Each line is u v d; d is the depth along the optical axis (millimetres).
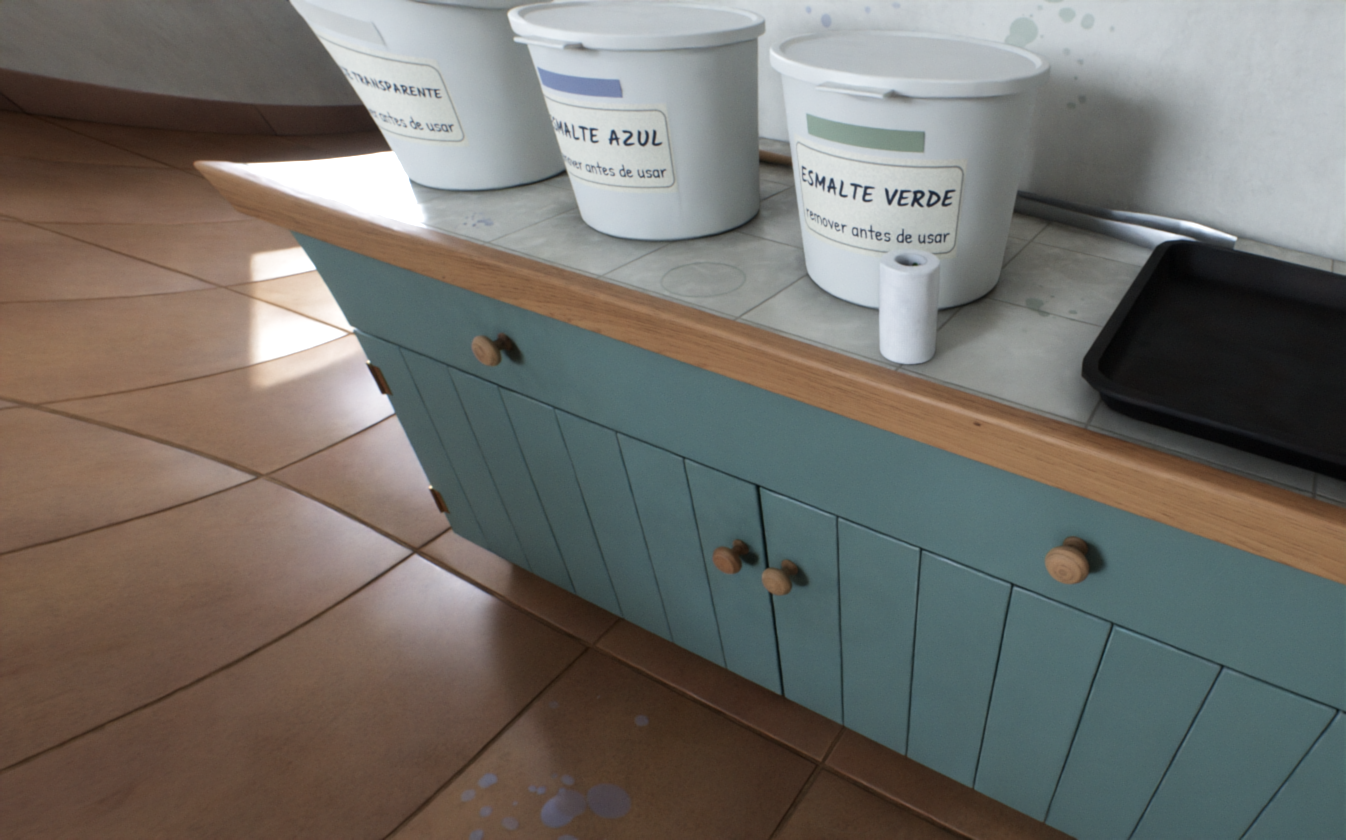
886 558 680
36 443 1350
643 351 664
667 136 638
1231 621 540
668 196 674
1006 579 622
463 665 1024
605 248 685
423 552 1186
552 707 983
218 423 1417
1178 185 817
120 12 2526
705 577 850
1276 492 453
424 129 740
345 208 722
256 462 1335
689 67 611
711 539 796
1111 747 691
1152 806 716
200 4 2607
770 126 1003
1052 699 689
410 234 686
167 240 1987
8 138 2300
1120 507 494
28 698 995
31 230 1925
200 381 1519
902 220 559
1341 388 560
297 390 1518
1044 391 533
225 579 1125
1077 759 727
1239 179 786
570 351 714
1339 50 683
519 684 1007
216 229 2077
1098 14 755
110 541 1183
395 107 730
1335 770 579
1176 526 482
